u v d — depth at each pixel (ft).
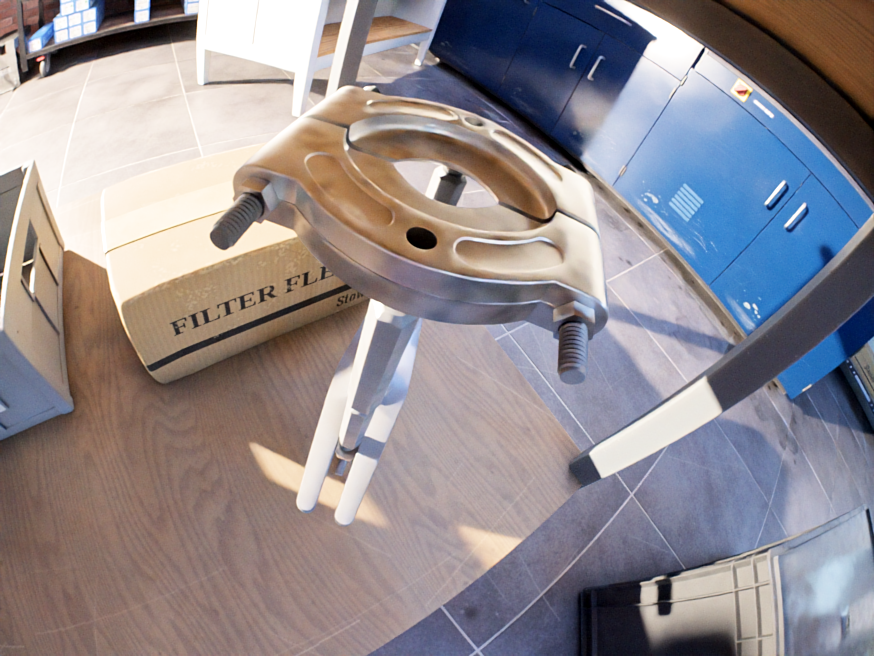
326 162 0.497
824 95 0.497
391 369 0.664
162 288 0.930
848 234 2.762
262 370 1.432
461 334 1.860
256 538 1.065
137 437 1.088
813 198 3.025
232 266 1.071
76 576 0.699
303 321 1.566
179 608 0.817
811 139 2.821
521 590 1.952
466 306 0.485
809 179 2.989
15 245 0.750
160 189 1.118
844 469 3.929
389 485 1.336
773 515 2.863
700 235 4.464
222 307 1.159
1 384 0.685
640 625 1.476
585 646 1.752
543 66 5.329
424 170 4.214
